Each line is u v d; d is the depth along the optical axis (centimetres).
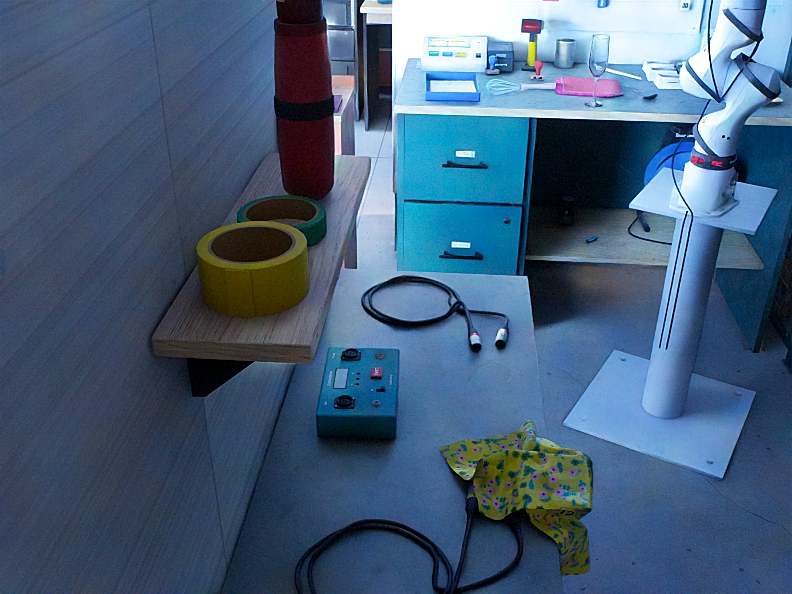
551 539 104.0
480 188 278.8
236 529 104.2
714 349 306.0
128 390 67.1
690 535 225.4
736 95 215.2
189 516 84.7
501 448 118.7
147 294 70.4
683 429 263.2
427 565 100.2
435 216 285.2
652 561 217.3
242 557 101.1
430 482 112.9
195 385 81.9
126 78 63.8
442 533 104.8
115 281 63.6
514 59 316.4
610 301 336.5
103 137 60.2
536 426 123.6
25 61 48.9
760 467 249.5
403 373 135.3
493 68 296.5
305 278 75.8
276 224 78.9
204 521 90.1
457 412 126.5
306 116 89.2
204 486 89.5
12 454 49.5
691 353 256.1
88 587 61.0
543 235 316.4
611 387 282.8
